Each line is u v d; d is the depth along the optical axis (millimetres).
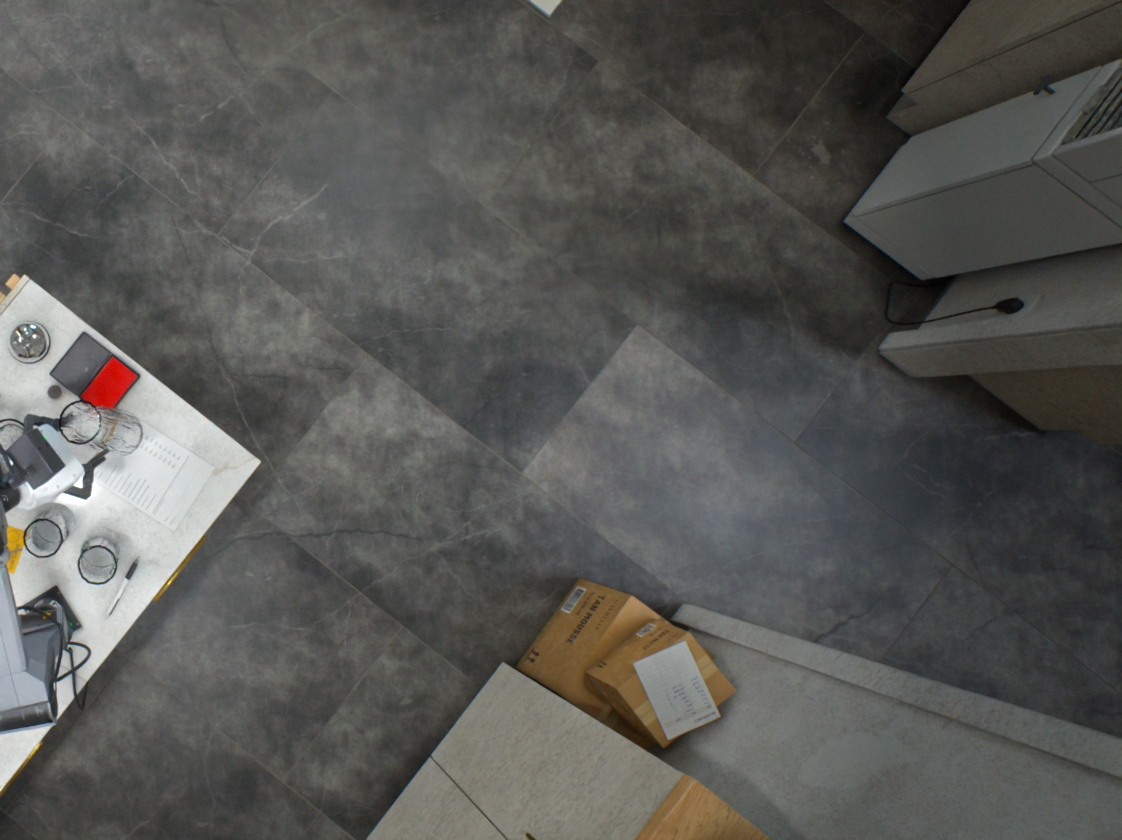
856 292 2426
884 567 2387
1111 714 2364
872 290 2426
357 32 2470
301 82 2463
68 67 2469
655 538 2394
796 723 1844
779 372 2415
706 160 2447
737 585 2386
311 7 2474
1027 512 2393
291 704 2375
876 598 2383
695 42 2464
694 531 2394
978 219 2120
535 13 2471
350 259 2437
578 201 2442
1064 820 1334
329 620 2386
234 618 2388
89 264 2440
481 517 2399
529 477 2404
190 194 2449
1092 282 1970
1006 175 1972
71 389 1517
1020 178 1955
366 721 2372
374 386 2419
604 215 2440
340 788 2363
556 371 2418
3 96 2465
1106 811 1298
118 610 1501
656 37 2465
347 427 2413
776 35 2464
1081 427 2290
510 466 2406
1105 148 1775
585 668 2131
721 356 2418
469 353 2422
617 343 2422
